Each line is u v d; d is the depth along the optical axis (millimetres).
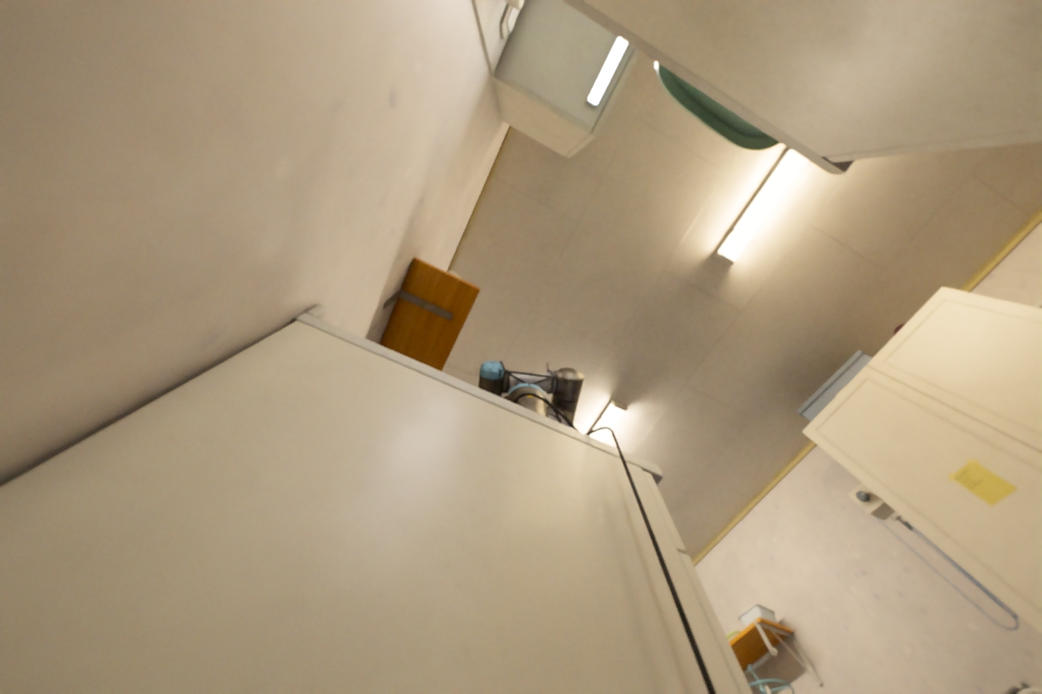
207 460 275
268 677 193
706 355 2382
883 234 2085
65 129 171
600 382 2464
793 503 2562
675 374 2436
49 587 185
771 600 2424
